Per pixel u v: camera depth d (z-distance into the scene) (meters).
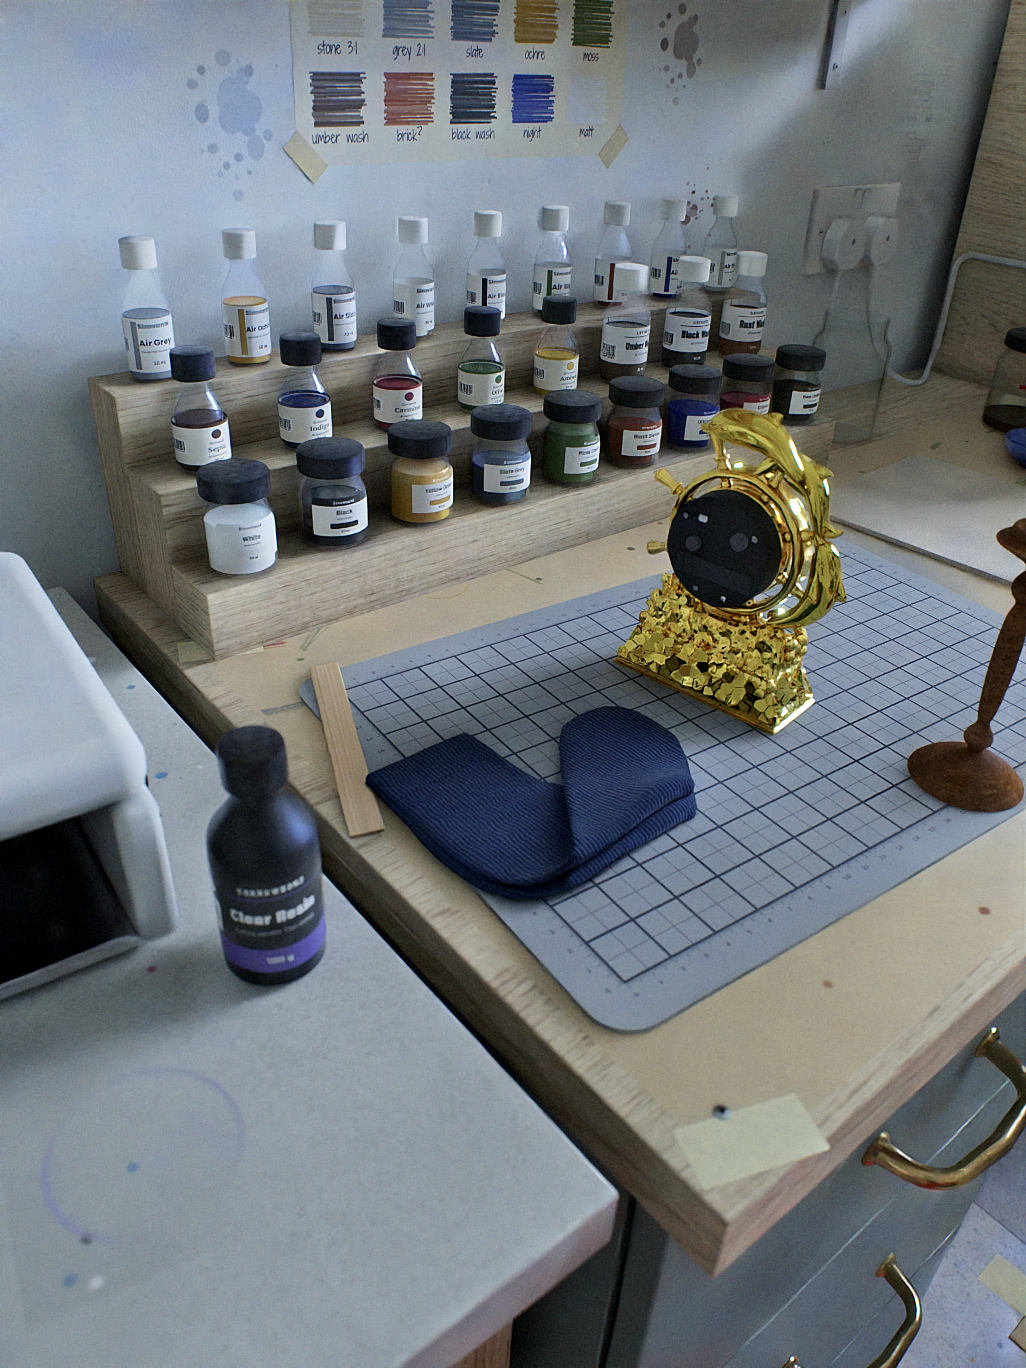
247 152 0.666
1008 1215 1.254
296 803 0.390
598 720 0.565
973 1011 0.421
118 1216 0.328
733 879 0.470
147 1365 0.290
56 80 0.580
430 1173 0.346
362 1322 0.304
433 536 0.683
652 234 0.918
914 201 1.140
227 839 0.376
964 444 1.017
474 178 0.780
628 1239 0.412
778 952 0.433
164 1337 0.297
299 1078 0.376
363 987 0.413
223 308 0.657
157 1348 0.295
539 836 0.480
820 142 1.002
